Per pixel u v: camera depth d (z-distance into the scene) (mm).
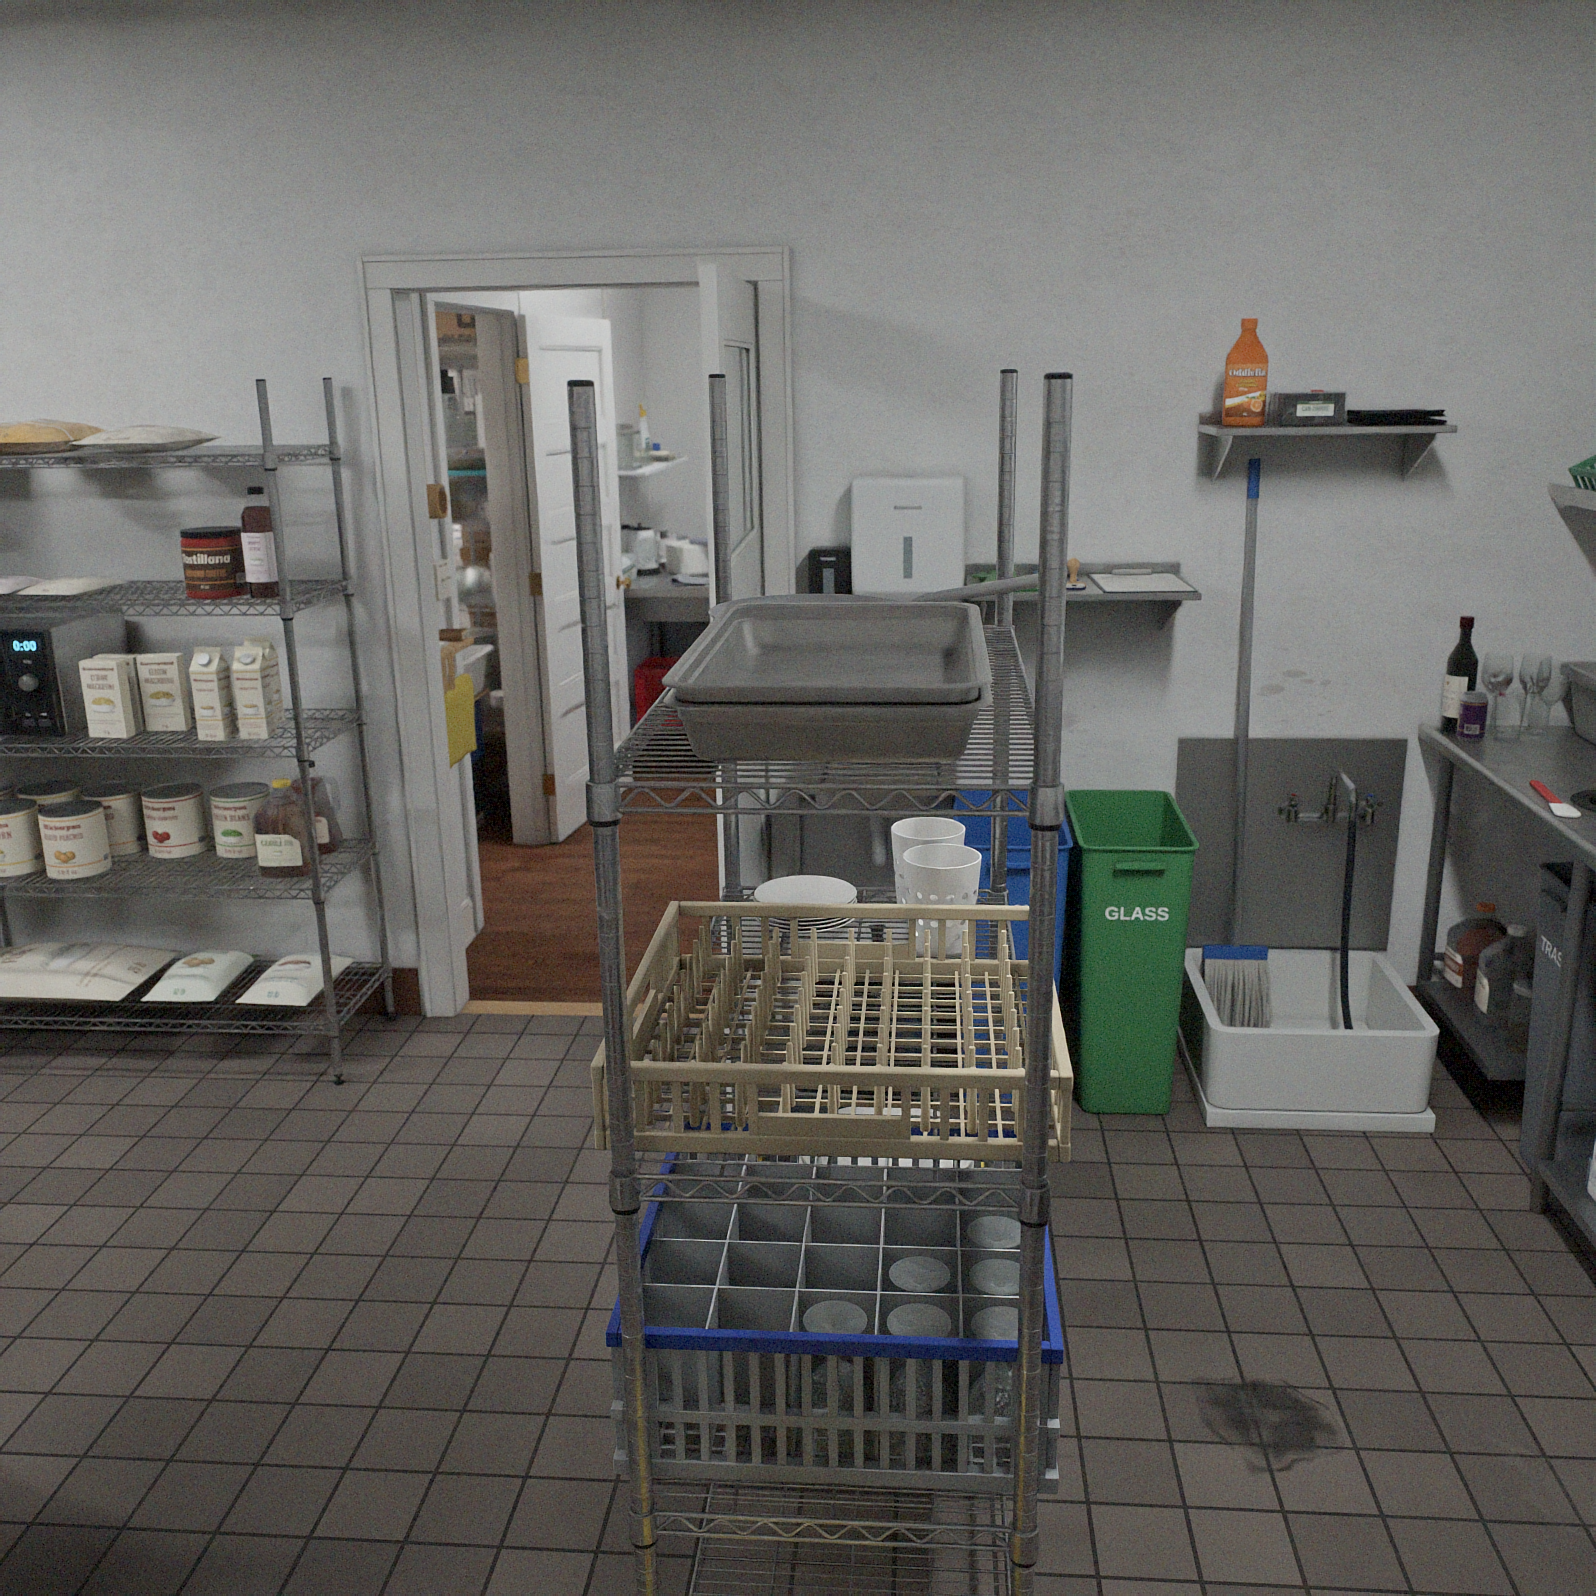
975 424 3853
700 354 7965
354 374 3947
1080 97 3622
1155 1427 2677
